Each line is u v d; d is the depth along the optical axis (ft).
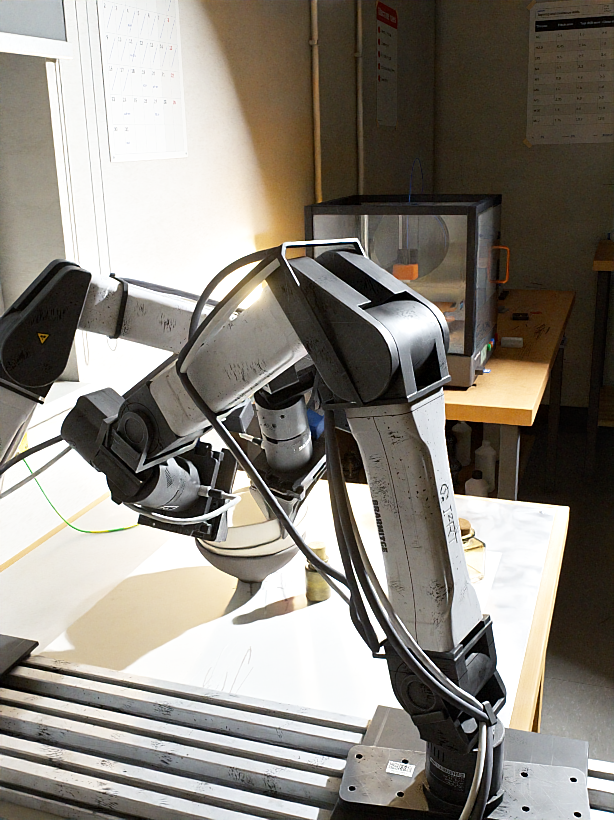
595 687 7.285
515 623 3.447
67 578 3.913
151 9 5.344
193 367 2.392
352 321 1.967
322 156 8.541
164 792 2.440
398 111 11.127
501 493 6.446
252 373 2.278
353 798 2.295
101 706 2.912
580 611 8.459
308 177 8.218
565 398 13.710
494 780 2.233
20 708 2.825
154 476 2.668
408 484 2.082
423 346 2.057
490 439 10.281
